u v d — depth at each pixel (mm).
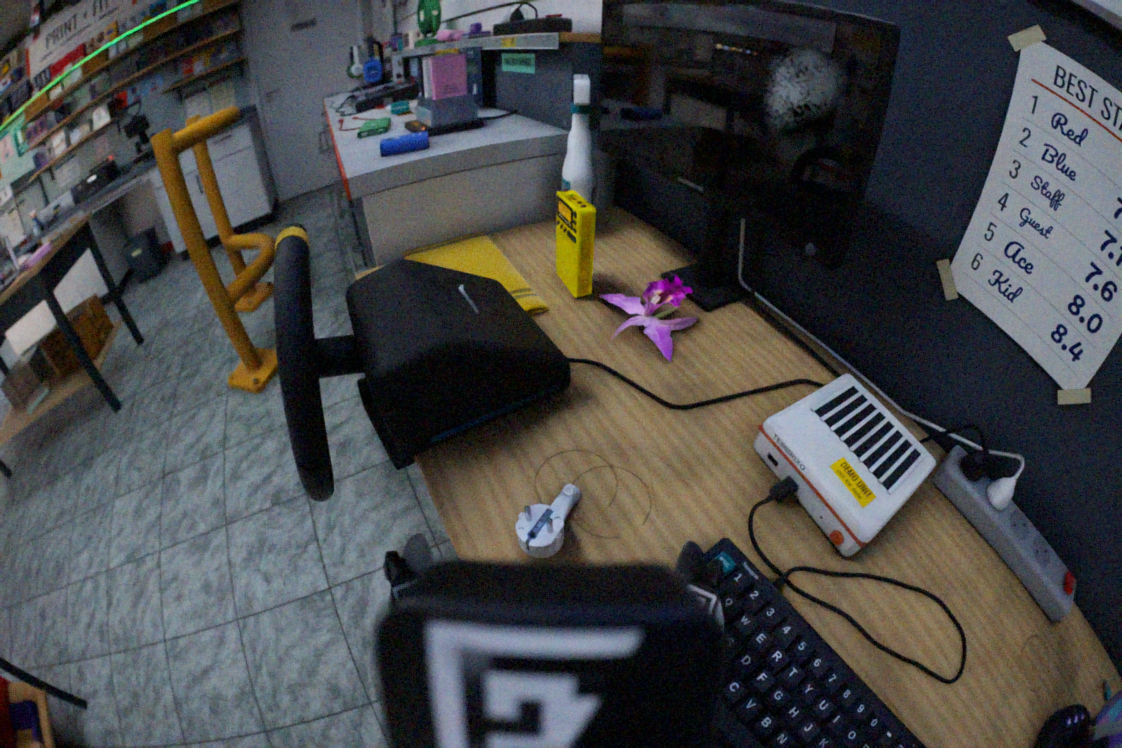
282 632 798
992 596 243
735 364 491
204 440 1217
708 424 425
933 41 229
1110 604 135
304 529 1034
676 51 393
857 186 295
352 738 634
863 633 252
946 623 240
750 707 209
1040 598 211
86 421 1176
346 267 2100
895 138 329
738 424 425
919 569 287
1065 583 190
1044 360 245
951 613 243
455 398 368
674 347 511
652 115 474
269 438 1259
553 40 572
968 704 173
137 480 1029
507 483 372
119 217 2026
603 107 546
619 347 508
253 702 629
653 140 493
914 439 342
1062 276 205
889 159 347
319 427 259
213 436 1236
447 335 337
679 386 463
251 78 2198
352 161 603
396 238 642
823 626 265
